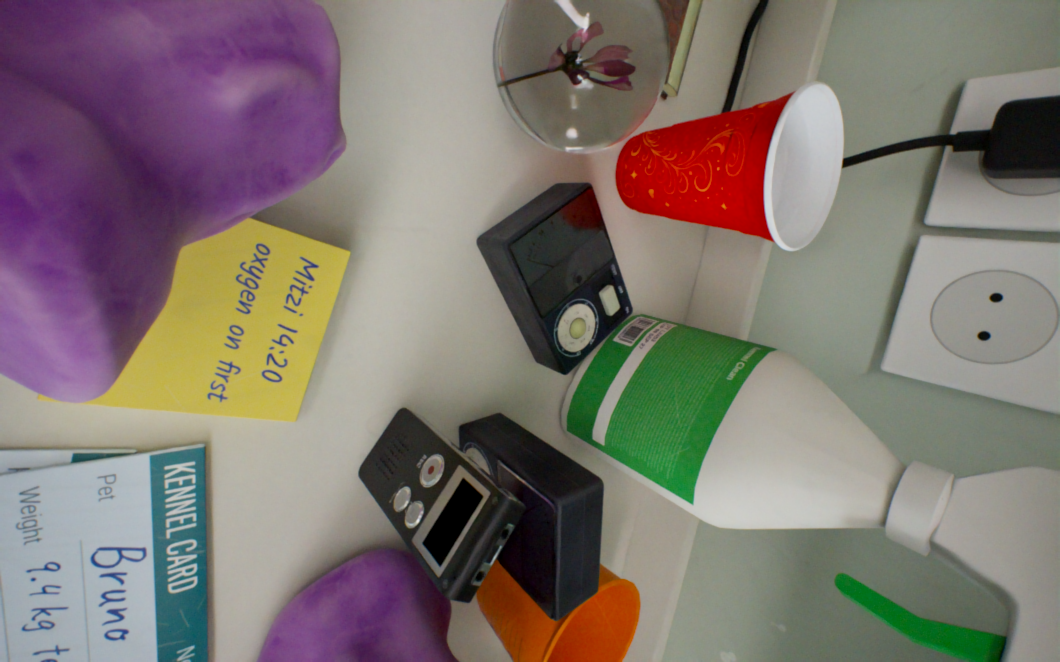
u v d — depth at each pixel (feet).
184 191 0.361
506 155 0.810
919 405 0.912
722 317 1.183
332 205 0.654
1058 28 0.817
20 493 0.508
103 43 0.311
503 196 0.824
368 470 0.743
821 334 1.054
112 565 0.574
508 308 0.885
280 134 0.431
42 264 0.258
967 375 0.838
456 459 0.636
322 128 0.473
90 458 0.544
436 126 0.722
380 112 0.667
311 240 0.611
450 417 0.856
